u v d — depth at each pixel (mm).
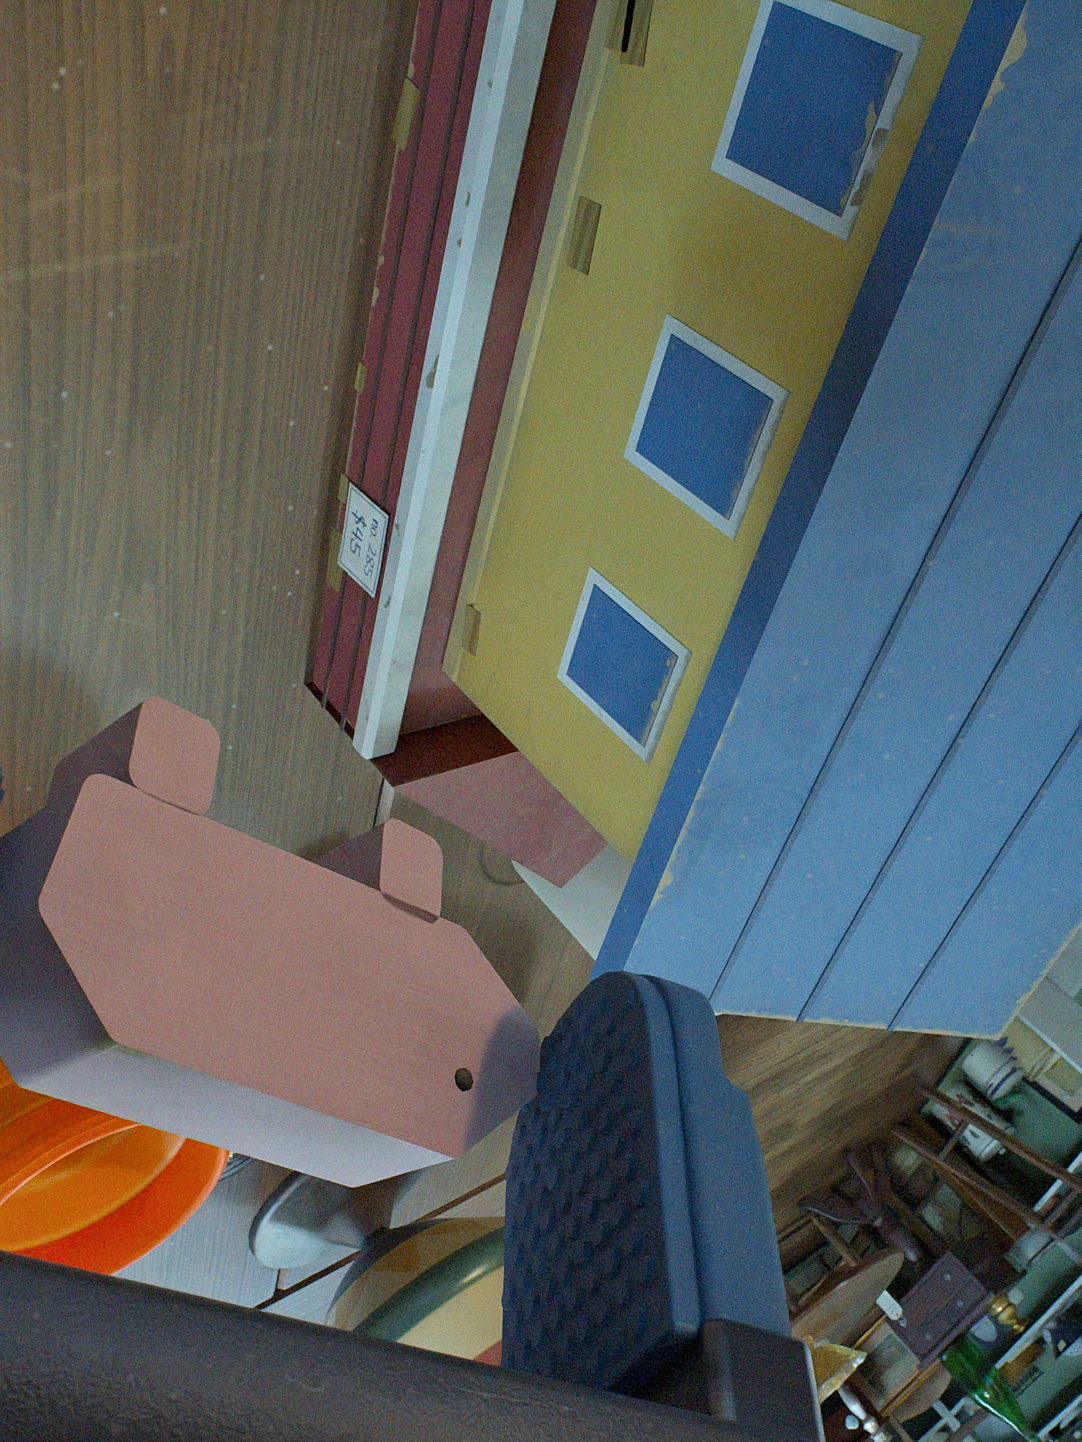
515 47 243
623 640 288
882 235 191
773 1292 121
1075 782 258
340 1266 665
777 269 232
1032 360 198
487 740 374
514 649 322
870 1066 4318
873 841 264
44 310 260
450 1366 94
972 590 226
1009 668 238
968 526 217
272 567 339
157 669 337
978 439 207
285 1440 85
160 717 140
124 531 304
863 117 210
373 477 318
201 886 135
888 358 197
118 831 130
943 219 184
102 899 125
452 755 365
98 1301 86
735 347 244
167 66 245
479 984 162
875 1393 5249
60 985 121
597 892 466
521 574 313
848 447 206
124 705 338
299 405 312
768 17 220
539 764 325
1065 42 170
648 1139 131
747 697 237
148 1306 87
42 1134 311
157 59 243
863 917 279
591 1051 151
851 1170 4899
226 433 304
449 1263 504
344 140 276
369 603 334
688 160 242
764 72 224
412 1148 145
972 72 175
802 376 233
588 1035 155
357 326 308
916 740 247
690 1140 130
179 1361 85
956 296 191
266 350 297
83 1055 123
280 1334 90
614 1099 142
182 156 257
